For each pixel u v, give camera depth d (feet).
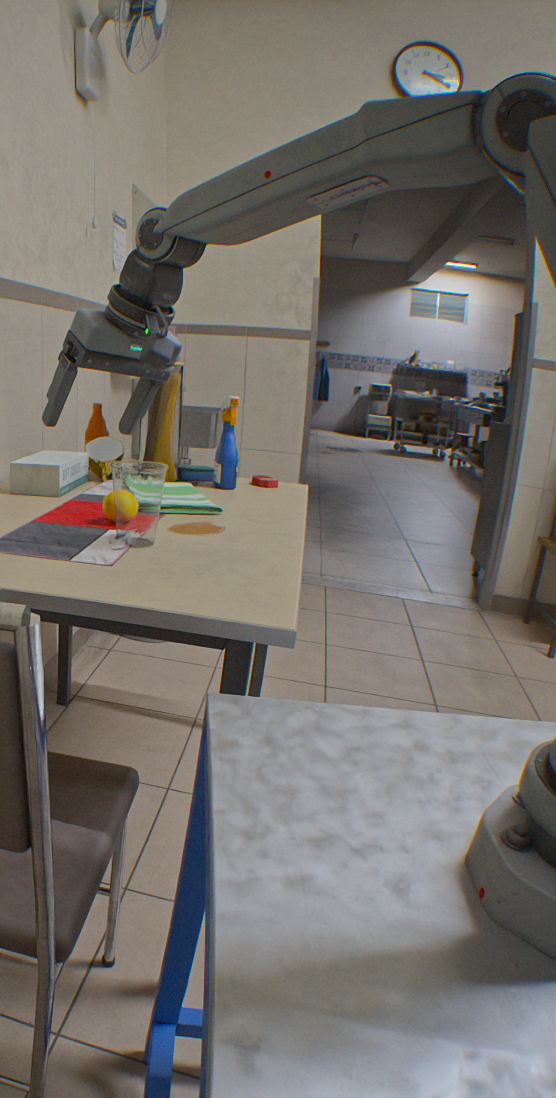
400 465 25.226
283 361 9.455
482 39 6.055
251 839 1.662
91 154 6.087
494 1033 1.033
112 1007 3.635
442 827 1.635
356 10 6.654
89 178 6.142
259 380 9.731
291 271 8.849
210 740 2.117
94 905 4.421
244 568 3.162
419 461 27.024
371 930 1.336
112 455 5.481
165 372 2.200
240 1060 1.080
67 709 6.958
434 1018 1.096
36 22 4.483
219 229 1.632
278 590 2.864
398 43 6.642
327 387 37.138
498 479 9.680
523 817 1.416
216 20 7.561
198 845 2.555
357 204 22.037
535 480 8.365
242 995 1.218
